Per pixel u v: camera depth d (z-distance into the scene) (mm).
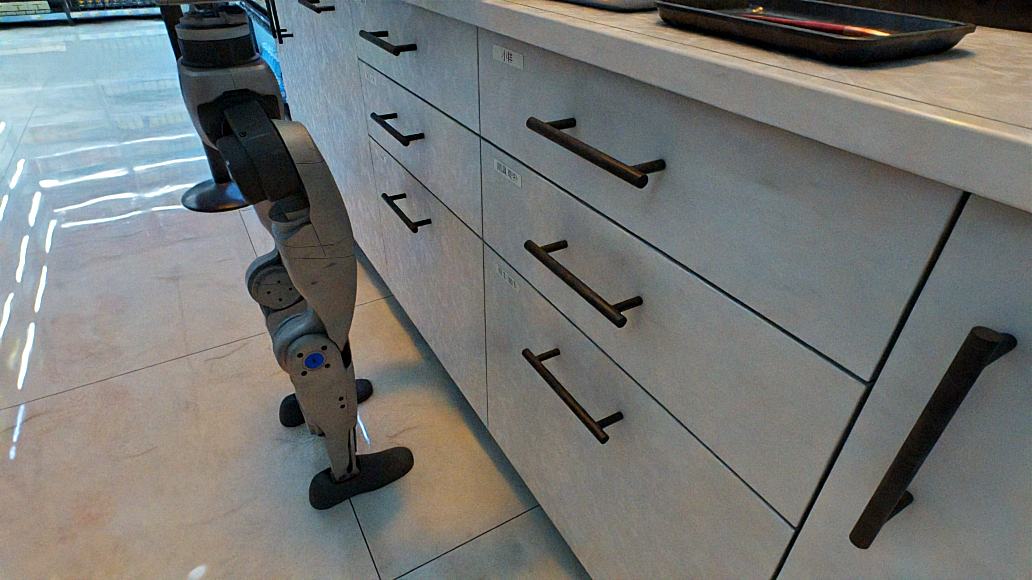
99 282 1672
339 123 1446
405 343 1447
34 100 3236
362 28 1063
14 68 3871
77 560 960
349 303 851
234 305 1580
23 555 967
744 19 401
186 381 1325
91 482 1090
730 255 430
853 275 348
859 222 335
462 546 987
